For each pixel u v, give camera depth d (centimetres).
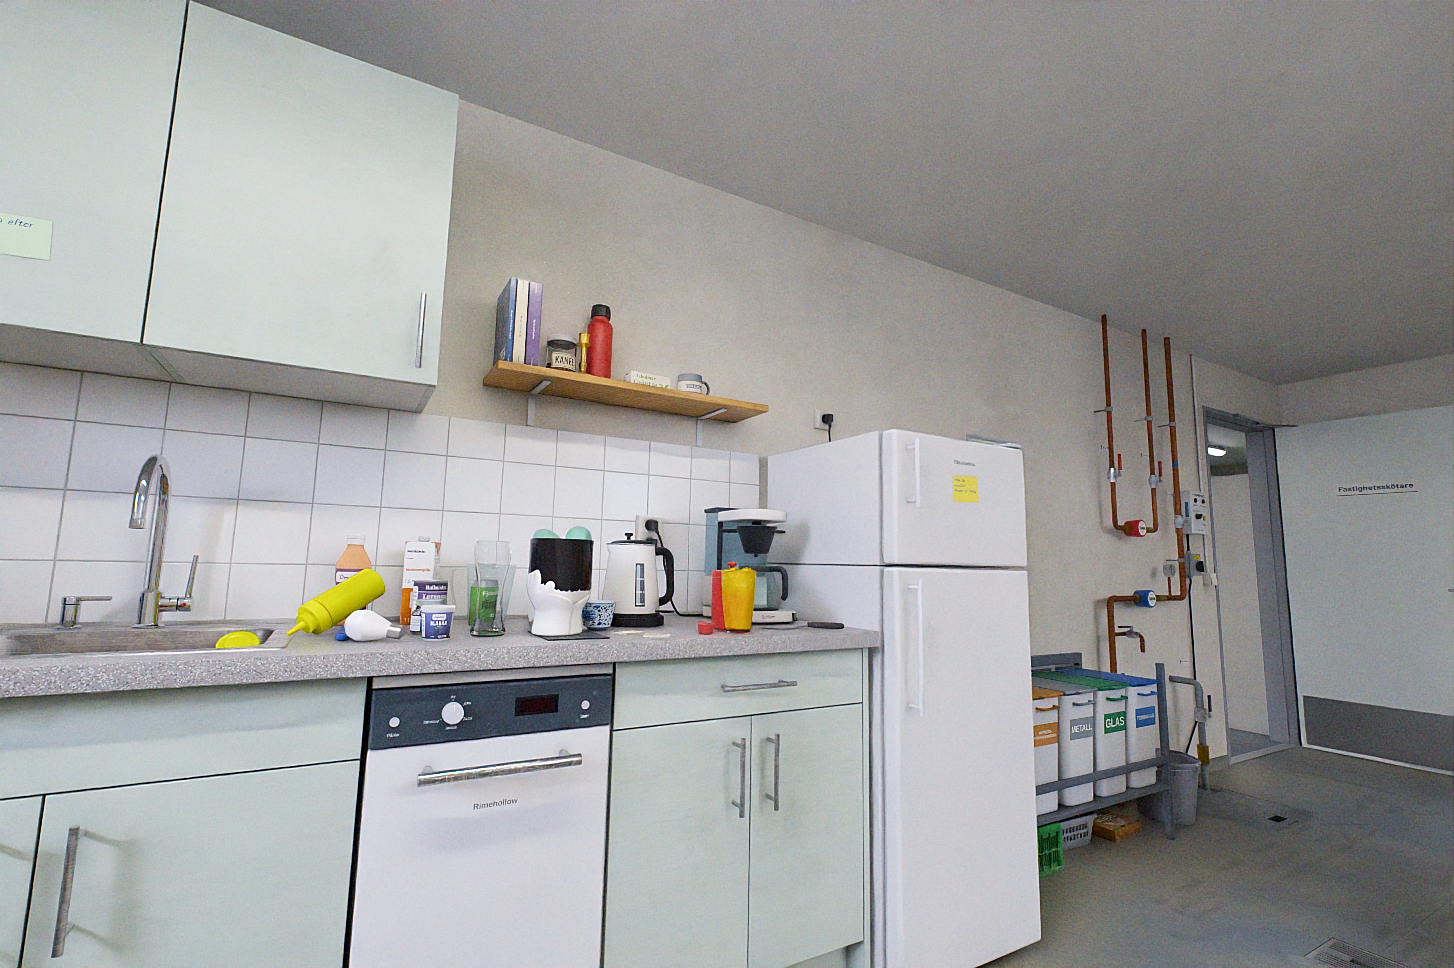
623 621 164.6
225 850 102.6
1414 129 193.4
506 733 123.9
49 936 92.1
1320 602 411.4
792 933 152.3
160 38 128.2
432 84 184.0
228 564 151.5
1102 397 343.0
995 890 176.0
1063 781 233.9
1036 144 204.0
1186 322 345.2
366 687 114.4
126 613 141.8
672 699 142.9
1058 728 243.8
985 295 302.4
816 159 214.0
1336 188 223.5
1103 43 164.5
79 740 95.5
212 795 102.4
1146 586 346.5
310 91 140.5
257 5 158.8
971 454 188.5
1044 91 181.4
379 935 110.9
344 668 109.5
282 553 156.9
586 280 203.8
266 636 142.5
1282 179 219.1
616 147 210.1
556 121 198.3
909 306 276.0
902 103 187.3
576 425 197.6
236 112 133.4
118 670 95.4
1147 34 161.5
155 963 97.3
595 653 131.2
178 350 126.1
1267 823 285.5
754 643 150.1
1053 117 191.7
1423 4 151.3
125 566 142.4
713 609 166.5
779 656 158.0
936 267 287.1
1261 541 443.2
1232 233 254.4
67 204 118.9
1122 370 355.5
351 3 157.6
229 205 131.2
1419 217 240.3
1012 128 196.9
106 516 141.7
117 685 95.2
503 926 120.7
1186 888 224.5
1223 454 675.8
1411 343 368.6
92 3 123.5
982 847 175.2
